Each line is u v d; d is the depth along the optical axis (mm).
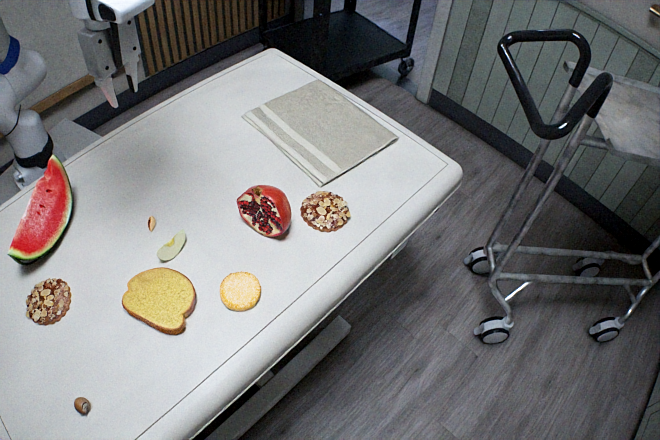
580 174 1869
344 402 1367
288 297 774
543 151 1088
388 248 886
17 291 713
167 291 729
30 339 663
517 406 1388
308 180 941
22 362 636
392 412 1358
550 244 1830
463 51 1970
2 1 1241
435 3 3199
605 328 1489
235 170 942
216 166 944
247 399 1343
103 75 553
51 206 766
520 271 1730
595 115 844
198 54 2280
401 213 913
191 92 1101
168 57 2121
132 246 803
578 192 1931
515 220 1893
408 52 2331
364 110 1105
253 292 755
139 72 2052
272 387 1306
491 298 1643
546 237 1851
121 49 562
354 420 1334
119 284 751
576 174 1886
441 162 1019
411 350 1494
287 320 751
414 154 1022
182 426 630
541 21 1598
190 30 2121
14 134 915
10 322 675
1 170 1689
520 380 1447
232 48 2447
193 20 2099
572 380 1452
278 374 1333
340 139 1011
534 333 1563
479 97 2059
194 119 1032
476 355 1497
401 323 1554
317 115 1057
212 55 2363
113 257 783
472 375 1451
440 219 1855
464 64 2010
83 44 518
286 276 798
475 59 1953
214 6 2151
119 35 545
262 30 2242
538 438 1319
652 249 1427
